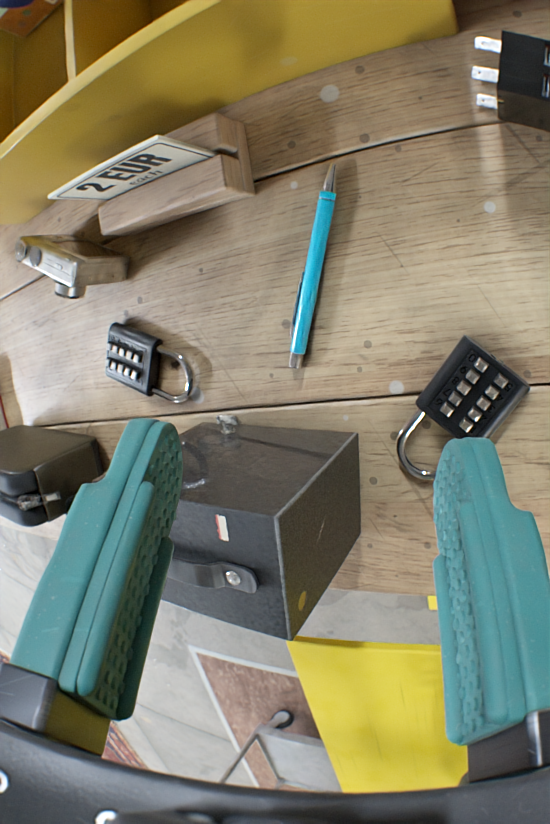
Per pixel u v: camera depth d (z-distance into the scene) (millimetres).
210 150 249
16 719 53
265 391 327
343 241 269
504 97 167
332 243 273
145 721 2366
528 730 53
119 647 81
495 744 62
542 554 79
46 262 311
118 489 92
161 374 367
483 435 252
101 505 89
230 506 217
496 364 237
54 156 271
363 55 219
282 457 272
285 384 318
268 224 287
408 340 270
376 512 316
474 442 104
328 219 261
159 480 108
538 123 184
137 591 91
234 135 259
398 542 315
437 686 356
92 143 273
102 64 182
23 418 493
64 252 310
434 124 220
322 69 235
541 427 247
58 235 351
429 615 1201
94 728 70
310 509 235
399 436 282
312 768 1488
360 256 268
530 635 66
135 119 256
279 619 223
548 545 263
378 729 408
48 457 369
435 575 104
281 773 1609
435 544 302
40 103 334
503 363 240
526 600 72
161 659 1942
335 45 204
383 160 241
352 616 1327
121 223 297
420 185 237
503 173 213
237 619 238
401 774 420
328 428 313
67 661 64
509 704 58
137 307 359
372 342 281
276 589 216
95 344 394
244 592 228
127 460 99
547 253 216
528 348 238
